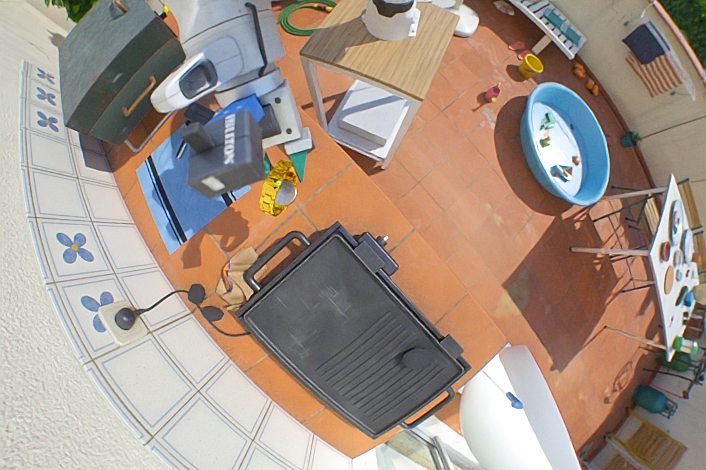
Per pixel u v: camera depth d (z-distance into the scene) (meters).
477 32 1.471
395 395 0.428
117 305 0.306
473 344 0.496
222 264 0.504
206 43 0.133
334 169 0.515
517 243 1.387
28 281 0.158
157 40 0.317
